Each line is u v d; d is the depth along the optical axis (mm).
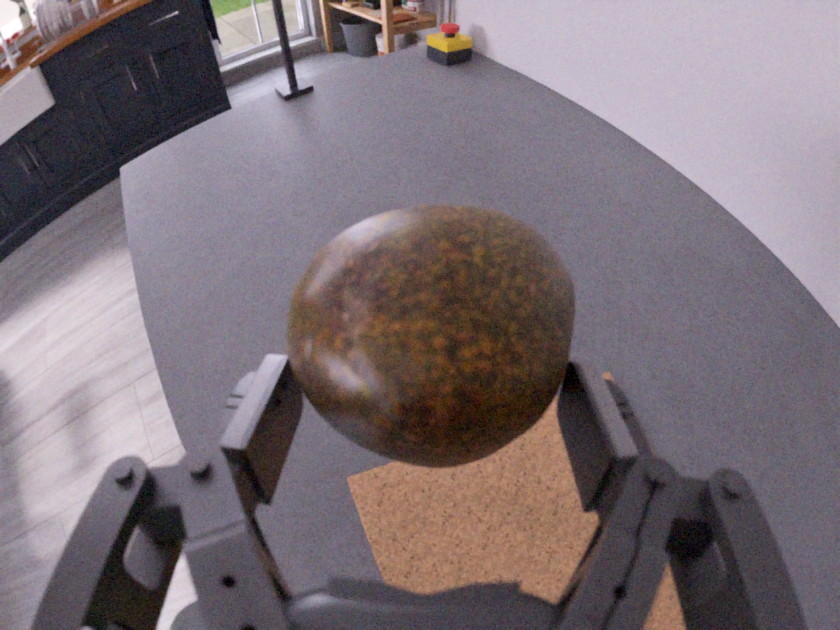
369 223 94
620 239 454
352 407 80
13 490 860
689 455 308
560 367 95
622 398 96
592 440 86
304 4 2261
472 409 77
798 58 266
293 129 595
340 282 85
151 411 1083
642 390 348
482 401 78
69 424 1034
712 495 61
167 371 364
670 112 495
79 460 968
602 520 77
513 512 292
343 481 311
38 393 1088
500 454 320
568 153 550
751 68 337
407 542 282
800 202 371
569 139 572
